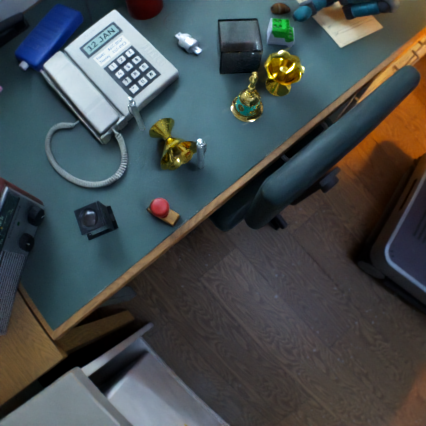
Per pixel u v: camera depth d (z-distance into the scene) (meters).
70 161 0.627
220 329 1.258
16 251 0.514
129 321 1.137
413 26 0.803
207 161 0.652
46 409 0.363
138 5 0.675
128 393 0.578
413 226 1.140
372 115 0.556
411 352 1.286
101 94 0.638
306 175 0.518
